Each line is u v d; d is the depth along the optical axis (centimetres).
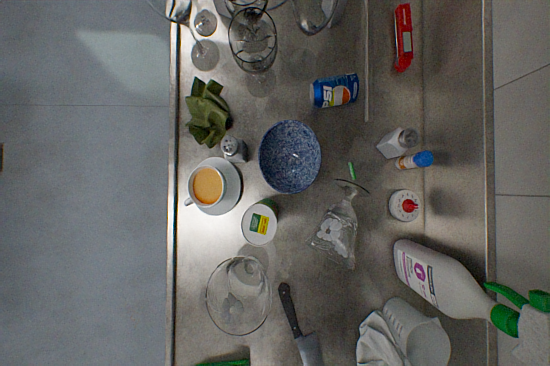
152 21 138.9
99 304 134.9
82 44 138.5
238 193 47.8
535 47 29.5
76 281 135.2
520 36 31.4
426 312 48.5
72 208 136.2
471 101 37.3
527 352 23.7
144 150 137.0
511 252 32.4
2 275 135.2
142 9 139.1
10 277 135.2
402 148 42.7
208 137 46.5
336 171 49.7
